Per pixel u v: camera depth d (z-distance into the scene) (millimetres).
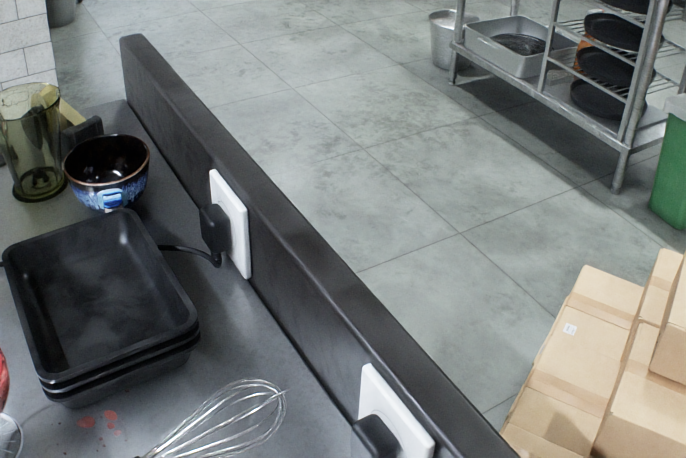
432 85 3115
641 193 2467
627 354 1194
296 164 2515
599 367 1250
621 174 2398
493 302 1961
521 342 1835
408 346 501
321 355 585
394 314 1907
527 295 1989
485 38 2839
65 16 3615
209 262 724
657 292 1250
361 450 476
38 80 2191
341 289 548
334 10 3892
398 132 2741
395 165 2537
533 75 2766
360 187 2410
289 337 646
